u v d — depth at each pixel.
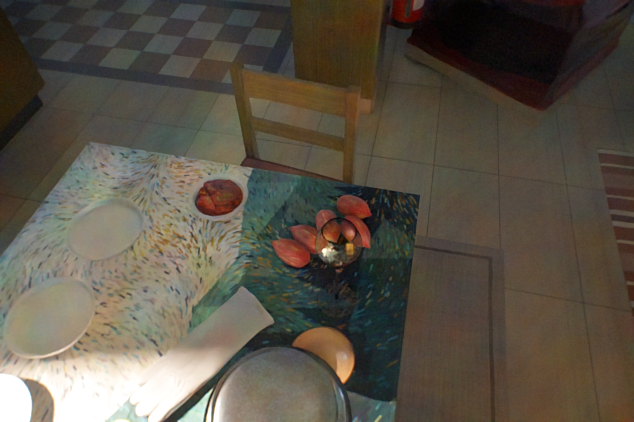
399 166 2.207
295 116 2.446
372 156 2.253
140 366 0.852
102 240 1.021
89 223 1.052
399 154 2.257
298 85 1.296
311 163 2.229
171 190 1.120
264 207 1.082
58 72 2.727
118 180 1.143
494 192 2.096
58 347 0.870
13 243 1.030
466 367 1.599
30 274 0.979
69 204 1.098
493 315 1.718
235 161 2.245
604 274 1.823
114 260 0.998
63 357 0.865
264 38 2.918
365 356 0.857
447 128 2.368
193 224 1.055
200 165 1.171
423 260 1.872
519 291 1.783
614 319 1.705
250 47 2.857
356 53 2.173
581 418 1.495
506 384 1.563
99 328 0.900
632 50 2.770
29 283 0.966
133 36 2.957
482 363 1.607
